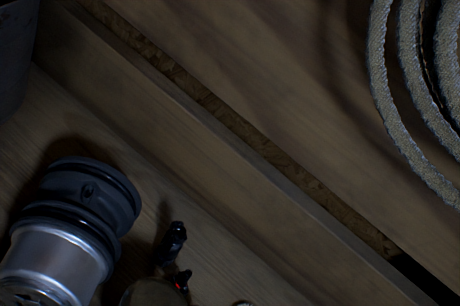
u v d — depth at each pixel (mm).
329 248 603
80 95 699
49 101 695
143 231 643
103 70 654
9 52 579
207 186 657
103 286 597
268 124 565
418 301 580
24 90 675
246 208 641
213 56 560
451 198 400
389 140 502
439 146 479
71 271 509
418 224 529
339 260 604
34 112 680
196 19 549
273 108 552
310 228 604
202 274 638
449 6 347
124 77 642
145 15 581
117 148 690
